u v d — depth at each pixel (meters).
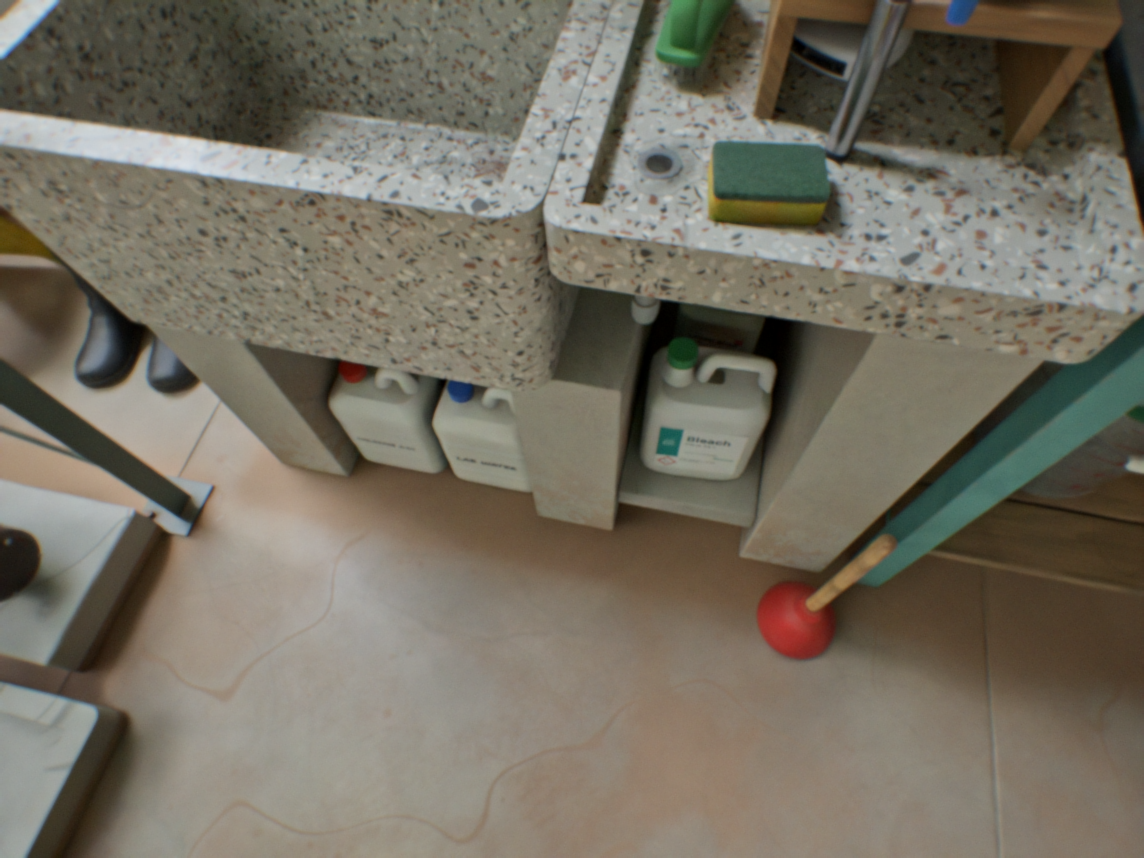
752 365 0.919
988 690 1.112
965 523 0.901
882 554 0.803
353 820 1.040
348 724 1.106
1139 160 0.599
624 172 0.593
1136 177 0.599
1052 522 1.035
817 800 1.039
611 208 0.542
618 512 1.272
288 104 1.012
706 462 1.076
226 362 0.982
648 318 0.771
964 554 1.014
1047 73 0.546
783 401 1.060
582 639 1.162
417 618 1.185
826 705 1.104
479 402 1.116
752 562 1.220
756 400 0.952
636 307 0.759
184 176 0.581
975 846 1.006
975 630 1.155
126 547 1.184
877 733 1.082
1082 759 1.058
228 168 0.574
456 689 1.128
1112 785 1.040
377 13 0.859
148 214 0.645
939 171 0.585
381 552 1.245
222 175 0.570
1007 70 0.626
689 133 0.615
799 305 0.552
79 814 1.041
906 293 0.515
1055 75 0.534
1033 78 0.569
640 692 1.119
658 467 1.124
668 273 0.553
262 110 1.015
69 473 1.336
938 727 1.084
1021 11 0.493
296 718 1.112
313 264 0.660
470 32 0.853
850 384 0.696
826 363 0.809
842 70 0.632
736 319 1.080
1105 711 1.090
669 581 1.207
